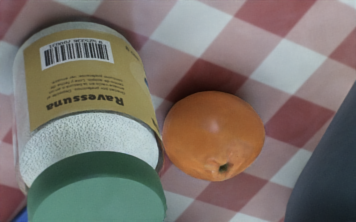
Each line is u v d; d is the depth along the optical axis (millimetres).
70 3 478
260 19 509
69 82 441
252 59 529
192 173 526
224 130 508
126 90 447
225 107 514
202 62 524
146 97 461
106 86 441
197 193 605
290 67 539
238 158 514
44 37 472
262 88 547
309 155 598
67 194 405
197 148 509
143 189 412
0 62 497
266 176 606
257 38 519
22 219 583
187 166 520
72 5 479
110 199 413
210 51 519
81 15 485
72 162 408
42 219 414
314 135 585
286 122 572
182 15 497
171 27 502
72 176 402
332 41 531
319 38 527
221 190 607
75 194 406
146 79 488
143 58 514
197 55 519
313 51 533
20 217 582
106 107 429
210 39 513
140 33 501
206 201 613
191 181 595
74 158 409
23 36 488
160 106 543
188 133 511
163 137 528
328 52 536
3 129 533
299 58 535
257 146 521
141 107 446
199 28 506
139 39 503
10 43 489
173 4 491
